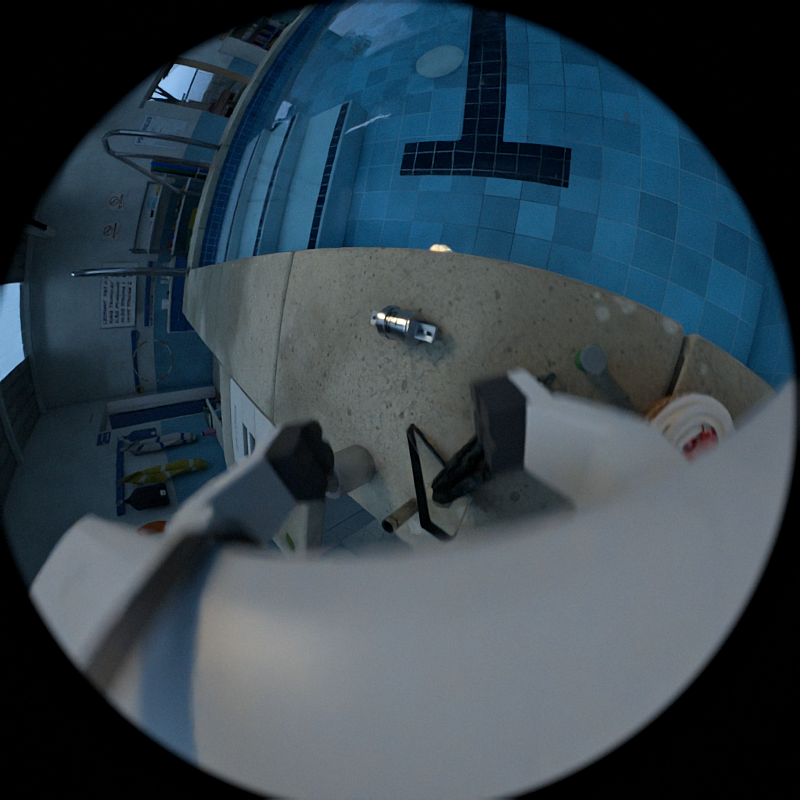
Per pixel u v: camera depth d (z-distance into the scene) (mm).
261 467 53
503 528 183
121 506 1267
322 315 283
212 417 2591
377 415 251
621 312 109
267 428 436
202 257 1043
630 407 114
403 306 212
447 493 154
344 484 231
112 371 2349
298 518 420
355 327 252
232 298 497
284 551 526
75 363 1761
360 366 256
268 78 559
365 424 264
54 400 1541
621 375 116
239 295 463
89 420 1830
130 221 1667
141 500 1383
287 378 356
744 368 51
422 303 200
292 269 315
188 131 1450
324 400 304
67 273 1199
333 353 280
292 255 318
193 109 1225
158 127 1061
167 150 1433
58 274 1074
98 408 2101
